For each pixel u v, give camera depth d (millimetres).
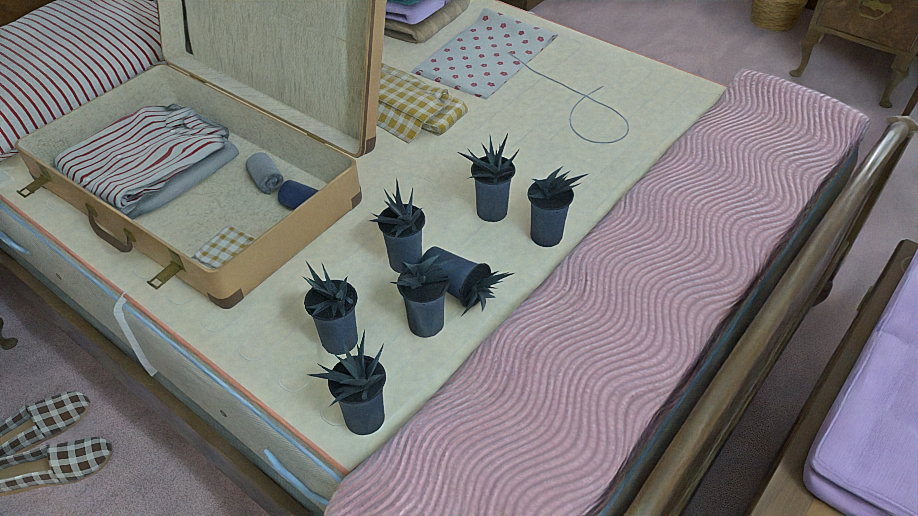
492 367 1238
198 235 1493
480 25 2037
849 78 2875
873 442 1166
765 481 1233
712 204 1499
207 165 1604
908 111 2649
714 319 1319
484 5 2129
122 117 1649
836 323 2069
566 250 1466
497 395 1196
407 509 1050
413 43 1995
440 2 1964
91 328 1652
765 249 1434
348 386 1117
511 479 1102
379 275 1427
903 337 1320
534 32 1988
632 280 1361
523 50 1954
